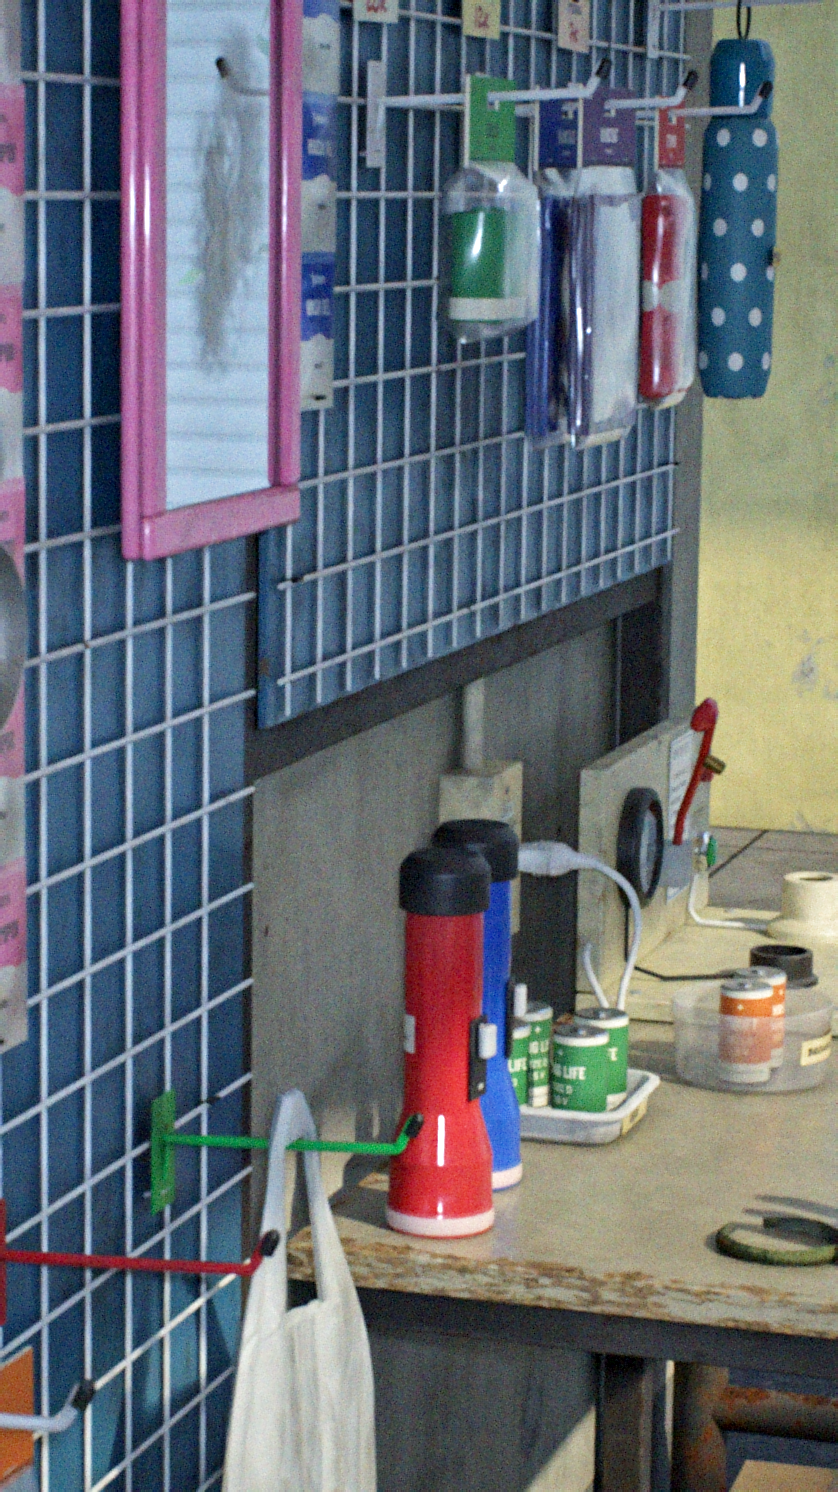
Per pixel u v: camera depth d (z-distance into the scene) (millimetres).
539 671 2532
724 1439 3003
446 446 2127
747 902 6567
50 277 1551
